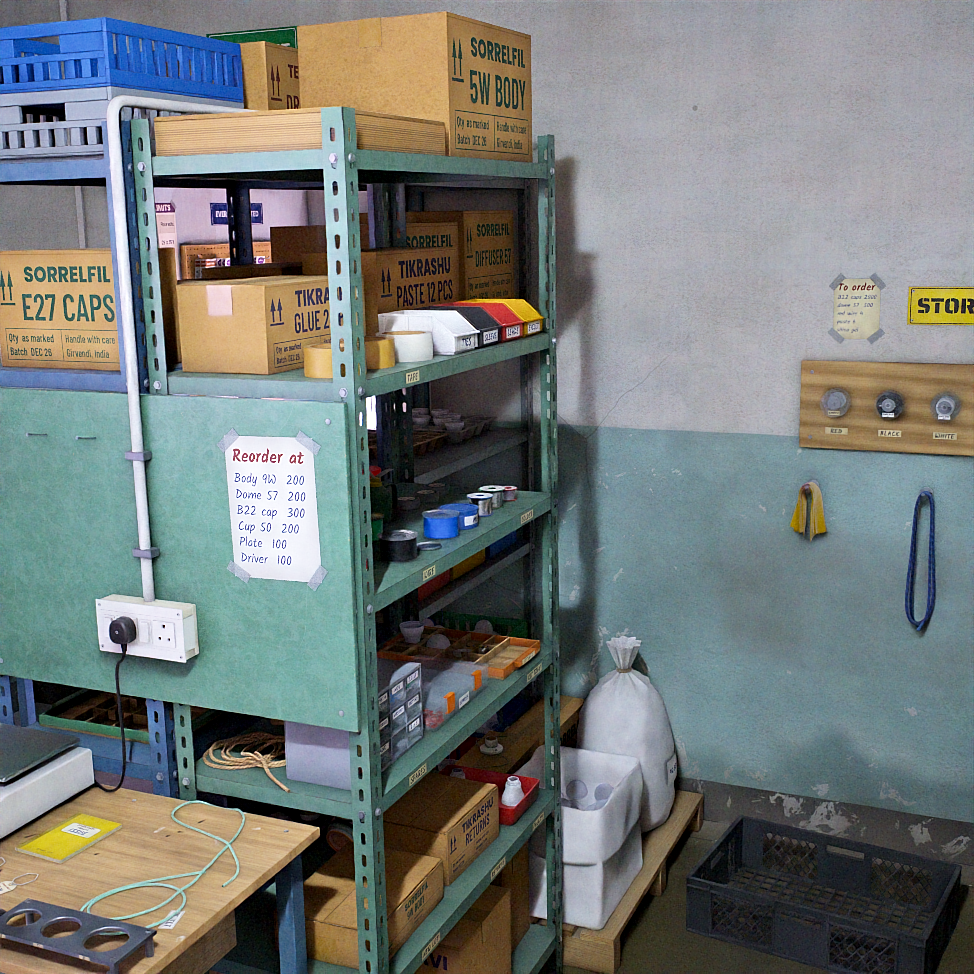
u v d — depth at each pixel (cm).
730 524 370.6
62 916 185.9
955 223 330.9
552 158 274.1
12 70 222.9
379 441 305.9
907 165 332.9
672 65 352.3
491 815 278.4
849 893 348.1
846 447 351.3
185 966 201.1
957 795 359.0
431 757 238.3
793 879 356.0
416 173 288.5
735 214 353.1
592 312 375.2
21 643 240.5
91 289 225.4
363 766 216.1
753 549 369.2
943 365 337.0
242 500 213.5
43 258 228.7
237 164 204.0
